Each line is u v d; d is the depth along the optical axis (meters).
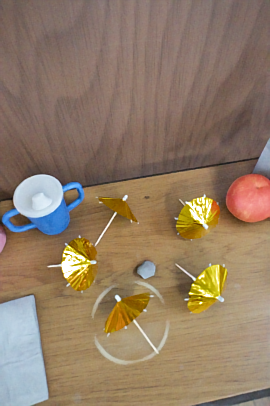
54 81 0.429
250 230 0.503
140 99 0.509
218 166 0.579
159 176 0.569
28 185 0.452
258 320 0.426
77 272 0.416
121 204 0.471
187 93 0.534
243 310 0.433
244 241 0.492
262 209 0.454
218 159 0.758
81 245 0.437
